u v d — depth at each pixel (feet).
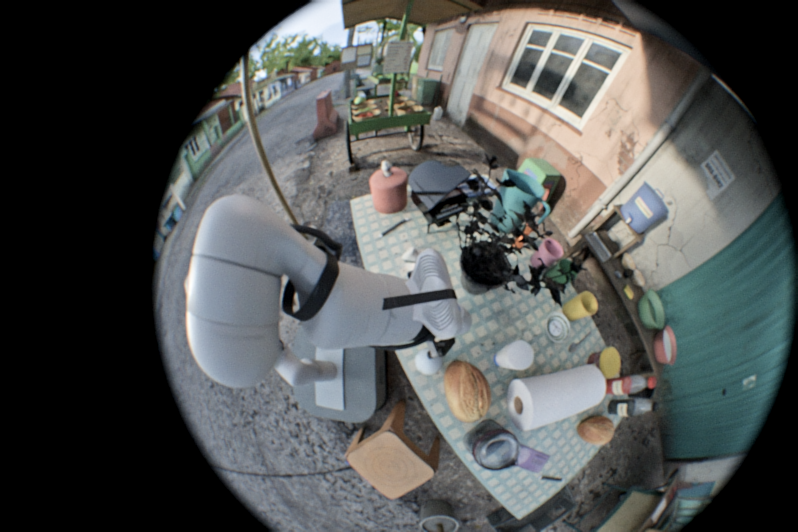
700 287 2.527
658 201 2.432
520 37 2.702
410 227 1.816
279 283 0.219
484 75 5.151
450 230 1.927
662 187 2.698
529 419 0.985
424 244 1.771
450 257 1.783
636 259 4.141
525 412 1.048
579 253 5.893
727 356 1.486
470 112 7.174
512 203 1.703
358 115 3.389
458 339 1.470
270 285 0.186
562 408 1.021
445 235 1.882
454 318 0.541
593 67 2.197
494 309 1.668
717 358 1.866
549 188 5.615
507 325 1.633
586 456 1.166
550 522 1.524
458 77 6.578
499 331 1.590
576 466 1.100
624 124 2.680
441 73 7.019
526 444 1.176
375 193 1.565
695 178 1.739
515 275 0.989
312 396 1.745
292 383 1.063
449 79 6.872
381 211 1.771
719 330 1.912
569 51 2.237
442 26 3.958
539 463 1.091
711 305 2.202
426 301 0.514
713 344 2.078
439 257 0.598
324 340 0.315
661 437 3.392
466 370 1.188
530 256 2.065
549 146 5.061
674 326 3.478
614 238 4.576
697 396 2.306
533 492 0.922
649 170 2.808
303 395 1.685
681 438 2.382
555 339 1.646
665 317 3.758
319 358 2.026
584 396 1.086
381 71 3.400
